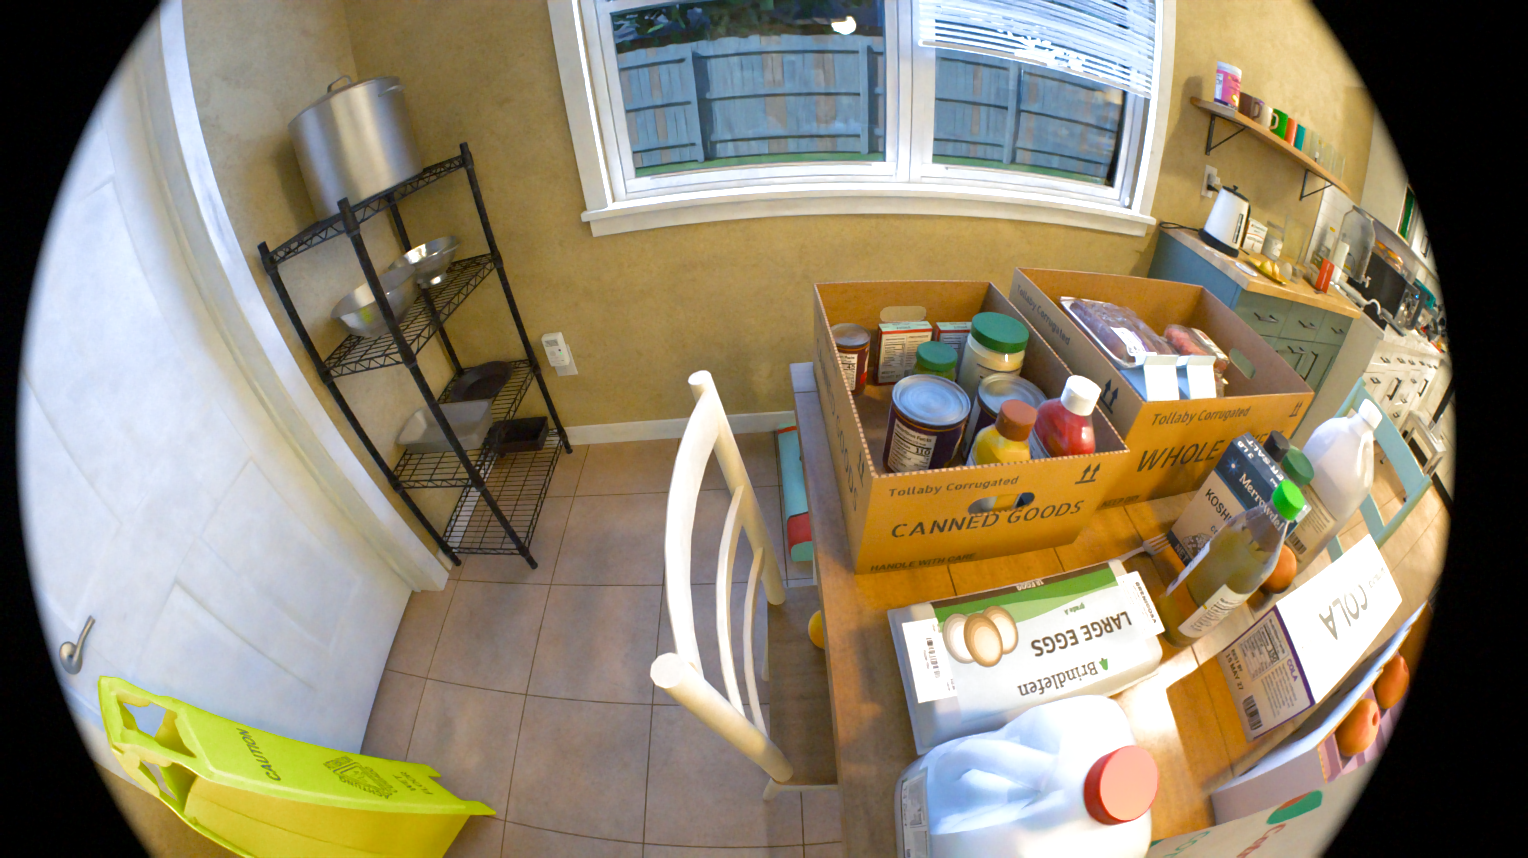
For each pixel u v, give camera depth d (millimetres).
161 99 268
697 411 496
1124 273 1341
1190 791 250
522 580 1433
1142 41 790
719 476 1710
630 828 874
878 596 512
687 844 843
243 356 730
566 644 1262
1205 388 418
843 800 353
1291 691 211
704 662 1205
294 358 847
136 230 358
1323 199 832
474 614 1339
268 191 677
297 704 774
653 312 1522
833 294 733
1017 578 500
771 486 1654
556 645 1259
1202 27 631
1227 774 240
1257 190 966
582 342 1592
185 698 431
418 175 881
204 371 628
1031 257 1347
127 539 379
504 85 995
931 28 937
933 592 506
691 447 462
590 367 1664
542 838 841
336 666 961
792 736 658
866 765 375
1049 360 557
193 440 596
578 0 880
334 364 971
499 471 1826
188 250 515
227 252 584
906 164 1225
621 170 1249
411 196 1180
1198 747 282
